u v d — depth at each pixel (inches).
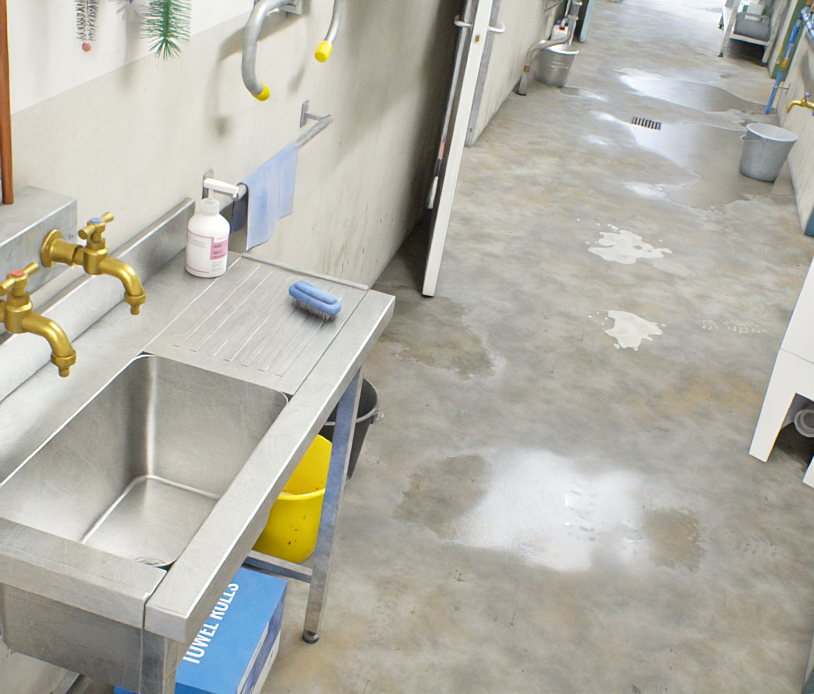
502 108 250.74
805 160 228.51
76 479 60.41
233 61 79.63
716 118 275.35
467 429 127.82
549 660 96.66
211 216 73.20
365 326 72.46
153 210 72.82
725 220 208.08
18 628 54.09
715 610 106.46
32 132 55.17
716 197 219.47
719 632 103.71
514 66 257.94
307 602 91.46
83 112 59.77
